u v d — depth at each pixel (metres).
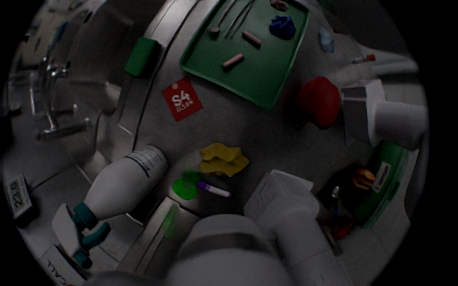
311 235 0.104
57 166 0.150
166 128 0.243
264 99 0.204
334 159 0.208
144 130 0.251
